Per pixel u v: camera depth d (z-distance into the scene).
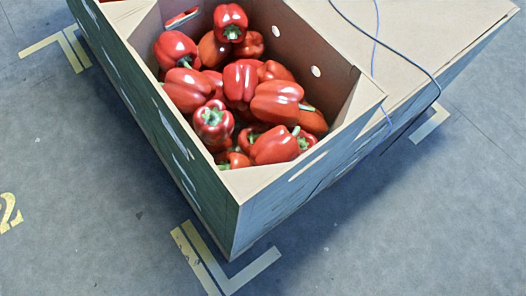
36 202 1.317
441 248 1.180
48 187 1.345
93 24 0.957
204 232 1.246
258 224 0.828
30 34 1.733
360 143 0.884
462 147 1.359
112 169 1.373
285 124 0.635
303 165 0.568
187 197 1.288
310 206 1.276
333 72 0.665
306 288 1.142
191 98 0.642
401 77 0.841
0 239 1.251
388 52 0.879
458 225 1.215
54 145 1.431
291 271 1.170
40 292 1.161
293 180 0.623
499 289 1.105
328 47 0.635
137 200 1.310
